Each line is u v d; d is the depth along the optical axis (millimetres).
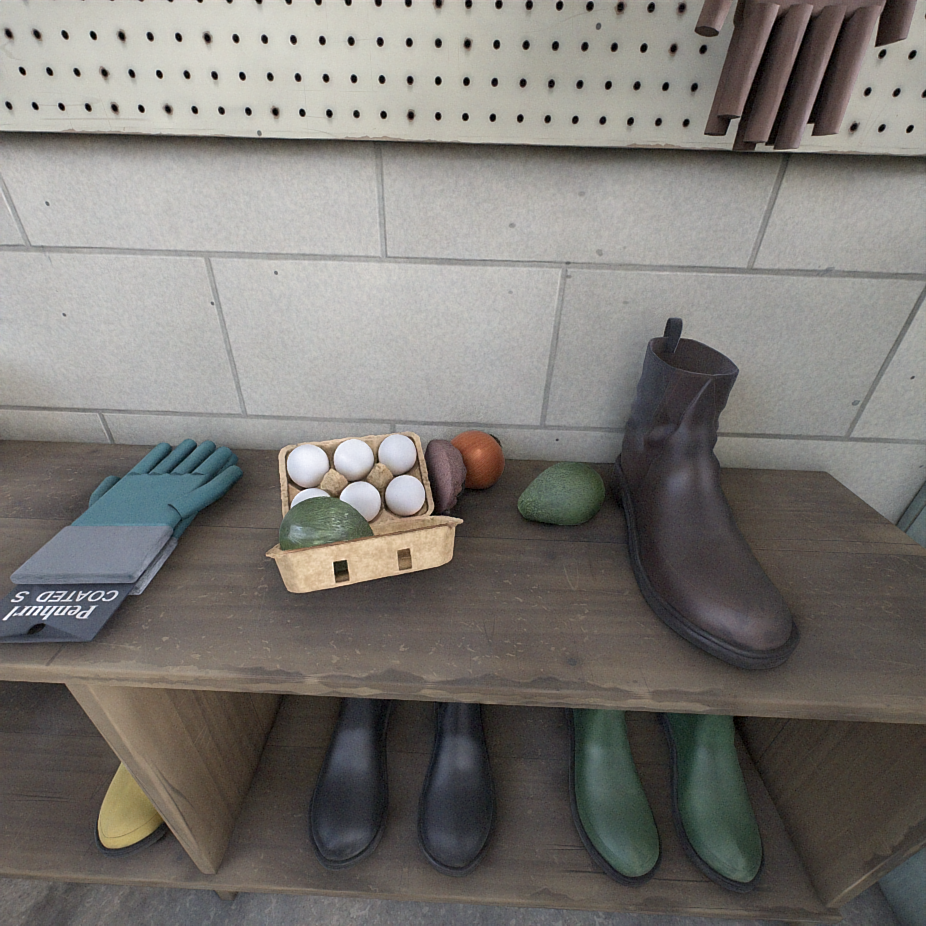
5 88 408
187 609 385
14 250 503
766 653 329
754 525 504
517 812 646
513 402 578
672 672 345
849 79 334
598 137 412
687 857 606
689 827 609
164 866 584
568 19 372
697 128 406
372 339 542
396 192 461
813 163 436
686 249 479
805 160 435
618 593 412
